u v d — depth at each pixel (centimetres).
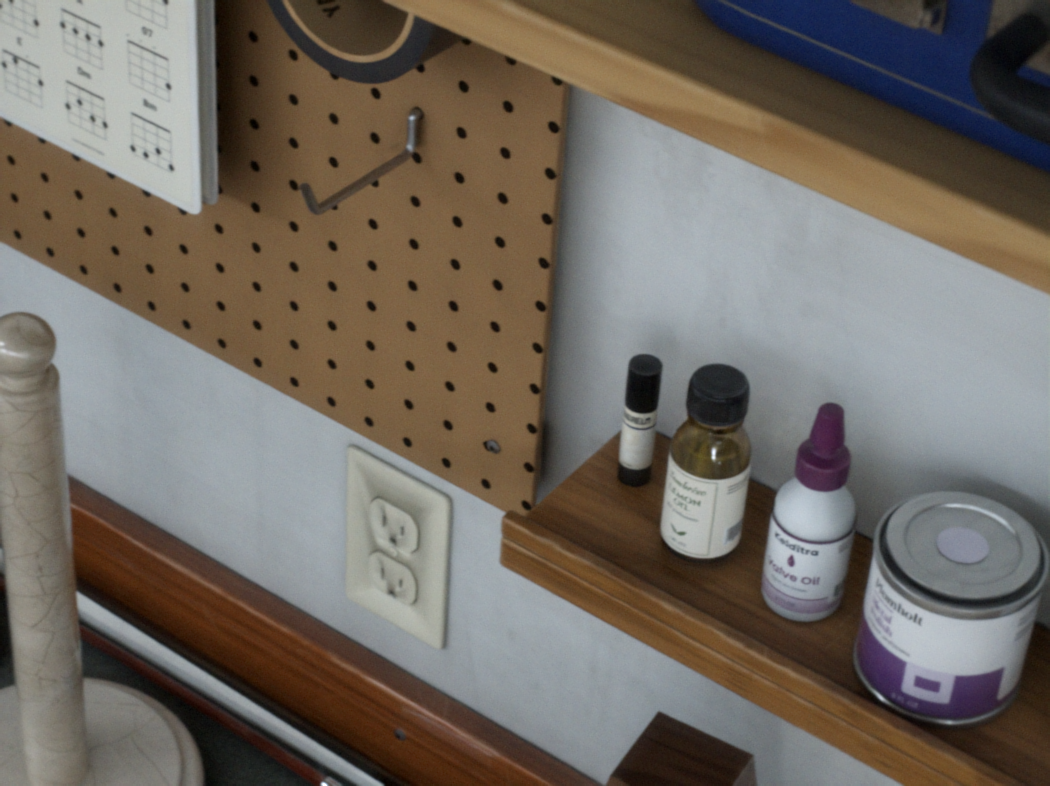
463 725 145.5
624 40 75.9
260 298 136.0
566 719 141.9
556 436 130.8
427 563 141.8
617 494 122.1
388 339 131.3
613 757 141.1
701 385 113.3
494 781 145.4
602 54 75.9
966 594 107.2
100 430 155.6
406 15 116.8
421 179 123.8
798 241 114.5
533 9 77.0
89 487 159.5
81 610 158.5
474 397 129.5
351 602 148.7
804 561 113.5
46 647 138.1
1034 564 108.8
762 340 118.8
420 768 149.2
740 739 133.8
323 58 114.6
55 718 141.5
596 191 120.5
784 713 113.6
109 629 157.7
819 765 131.1
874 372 115.6
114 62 127.0
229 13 126.3
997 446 113.4
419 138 122.5
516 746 144.4
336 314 132.8
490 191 121.4
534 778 143.0
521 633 140.5
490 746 144.4
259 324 137.1
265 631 151.9
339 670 149.2
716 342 120.6
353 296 131.3
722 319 119.7
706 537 117.0
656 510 121.4
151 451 153.4
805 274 115.2
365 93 123.2
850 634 115.7
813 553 113.1
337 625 150.7
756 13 74.8
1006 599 108.2
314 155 127.7
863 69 73.4
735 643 113.3
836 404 110.7
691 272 119.4
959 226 71.1
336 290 131.8
